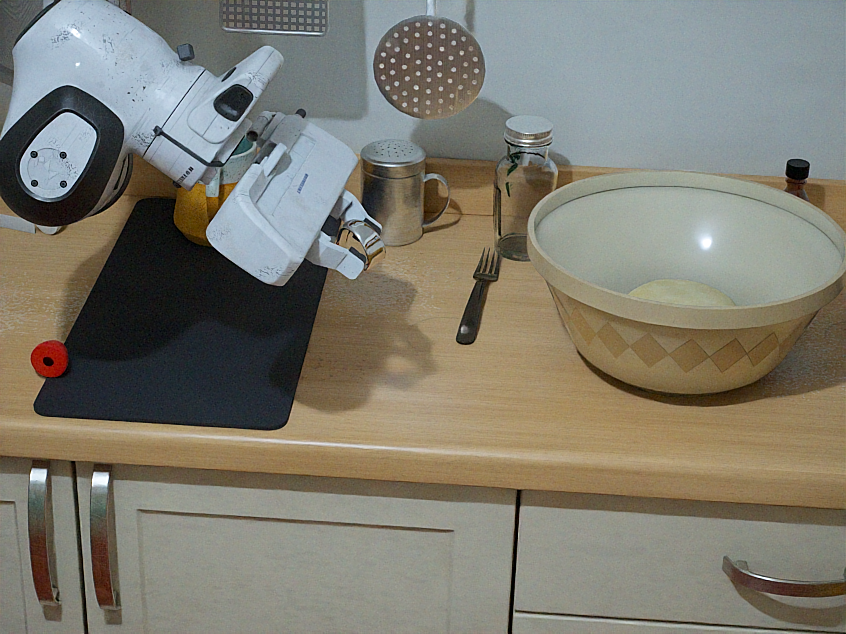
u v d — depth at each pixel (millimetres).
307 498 1610
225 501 1618
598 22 1880
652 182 1764
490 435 1575
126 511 1631
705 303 1648
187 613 1688
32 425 1575
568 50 1897
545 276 1588
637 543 1607
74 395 1606
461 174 1953
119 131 1401
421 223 1911
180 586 1674
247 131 1492
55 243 1885
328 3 1715
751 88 1902
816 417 1617
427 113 1770
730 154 1939
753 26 1870
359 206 1496
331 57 1920
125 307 1755
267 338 1708
